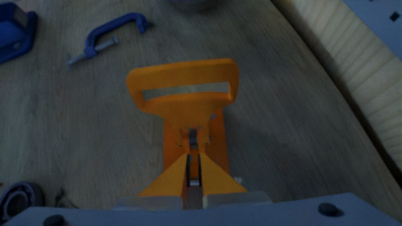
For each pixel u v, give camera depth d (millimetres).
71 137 331
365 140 286
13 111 367
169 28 411
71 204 285
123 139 321
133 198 80
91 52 379
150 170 298
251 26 396
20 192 279
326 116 308
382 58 242
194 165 274
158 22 422
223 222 58
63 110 355
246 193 82
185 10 411
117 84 366
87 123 339
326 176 272
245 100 331
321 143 292
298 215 58
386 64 239
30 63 418
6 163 321
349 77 315
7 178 309
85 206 282
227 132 312
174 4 403
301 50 364
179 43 392
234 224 56
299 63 352
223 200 77
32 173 309
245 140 305
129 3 463
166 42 396
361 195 256
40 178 305
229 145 304
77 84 376
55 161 315
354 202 61
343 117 305
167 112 235
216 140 286
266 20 401
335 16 294
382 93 260
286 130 305
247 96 334
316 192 265
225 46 379
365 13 222
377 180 261
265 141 302
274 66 353
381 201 250
